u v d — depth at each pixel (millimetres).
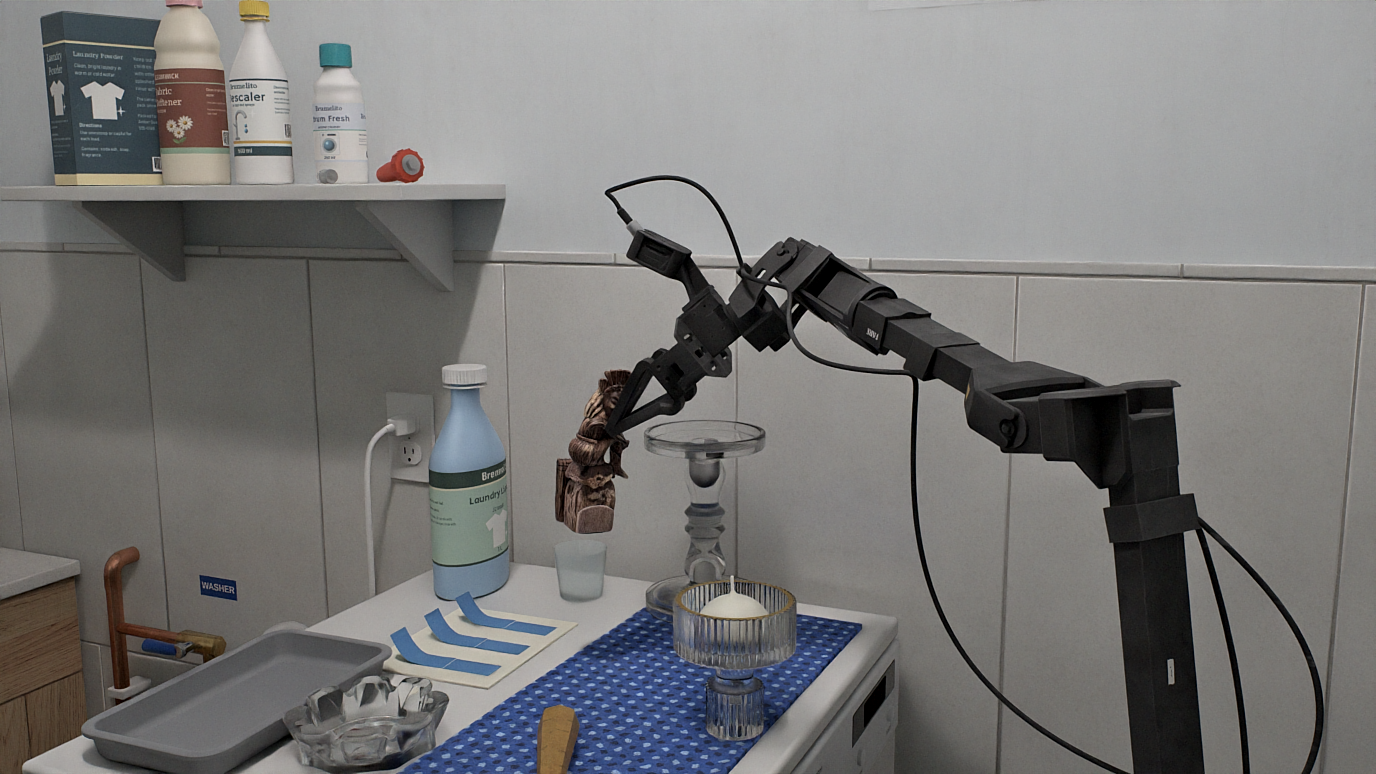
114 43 1508
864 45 1236
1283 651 1153
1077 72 1155
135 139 1539
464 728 995
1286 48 1080
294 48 1537
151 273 1693
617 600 1314
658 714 1019
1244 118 1103
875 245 1263
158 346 1710
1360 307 1084
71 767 941
